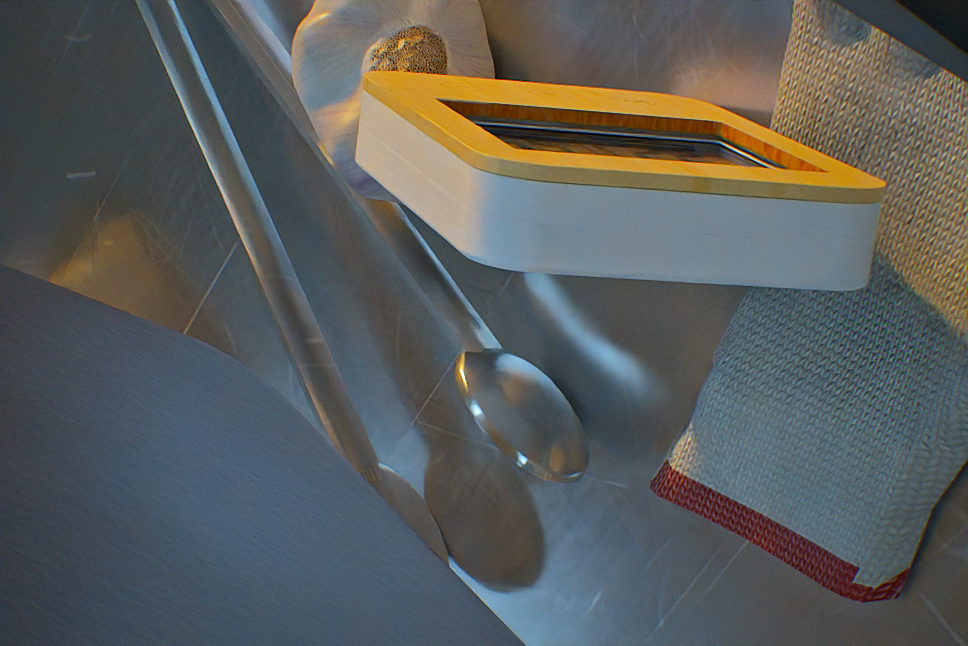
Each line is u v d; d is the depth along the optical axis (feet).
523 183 1.610
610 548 2.170
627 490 2.151
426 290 2.185
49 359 0.249
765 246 1.666
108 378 0.256
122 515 0.218
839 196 1.671
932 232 1.841
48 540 0.201
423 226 2.295
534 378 2.150
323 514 0.258
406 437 2.332
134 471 0.232
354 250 2.360
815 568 1.963
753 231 1.661
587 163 1.634
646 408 2.129
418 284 2.188
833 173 1.728
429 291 2.184
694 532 2.104
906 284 1.854
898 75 1.867
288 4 2.396
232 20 2.334
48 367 0.247
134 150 2.574
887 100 1.873
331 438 2.281
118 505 0.220
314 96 2.148
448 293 2.193
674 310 2.099
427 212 1.744
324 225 2.386
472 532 2.283
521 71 2.196
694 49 2.063
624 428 2.148
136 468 0.233
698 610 2.107
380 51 2.115
